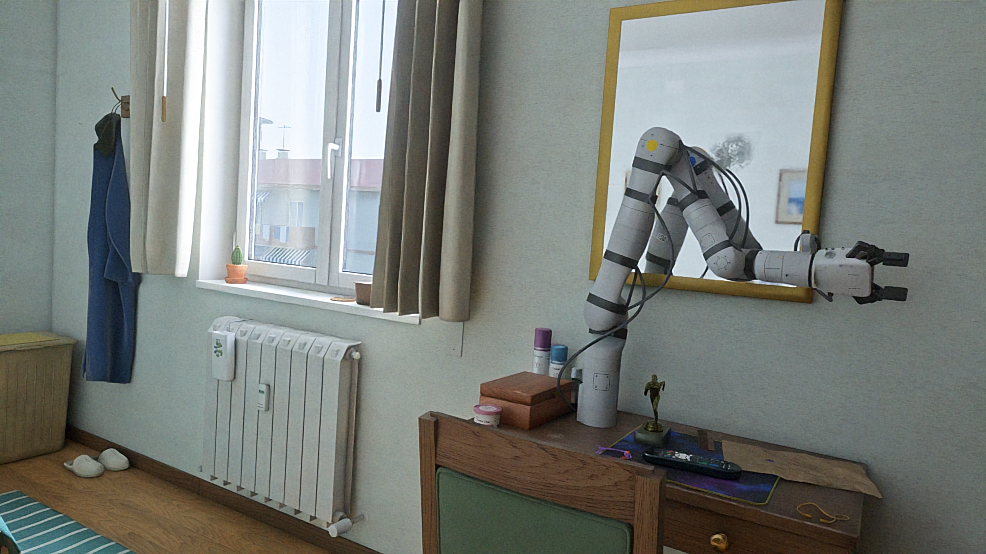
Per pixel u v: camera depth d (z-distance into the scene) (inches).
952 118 54.66
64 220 130.96
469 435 39.72
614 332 62.54
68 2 128.01
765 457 56.98
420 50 74.83
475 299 79.96
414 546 85.89
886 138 57.11
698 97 64.48
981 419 54.12
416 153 75.87
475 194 79.61
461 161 72.61
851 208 58.62
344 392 88.53
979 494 54.32
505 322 77.79
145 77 103.08
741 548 47.45
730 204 63.13
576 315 72.92
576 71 72.25
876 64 57.39
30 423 119.70
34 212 130.07
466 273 75.08
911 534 56.86
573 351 73.22
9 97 124.75
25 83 126.76
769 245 61.38
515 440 37.63
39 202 130.65
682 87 65.27
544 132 74.49
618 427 63.67
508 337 77.62
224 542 94.38
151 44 101.02
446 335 82.39
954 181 54.68
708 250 56.66
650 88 66.97
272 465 93.17
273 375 92.64
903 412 56.93
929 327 55.81
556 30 73.41
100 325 113.51
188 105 101.40
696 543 49.14
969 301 54.34
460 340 81.09
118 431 122.46
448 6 73.95
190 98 101.61
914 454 56.59
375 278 80.58
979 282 53.96
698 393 66.07
